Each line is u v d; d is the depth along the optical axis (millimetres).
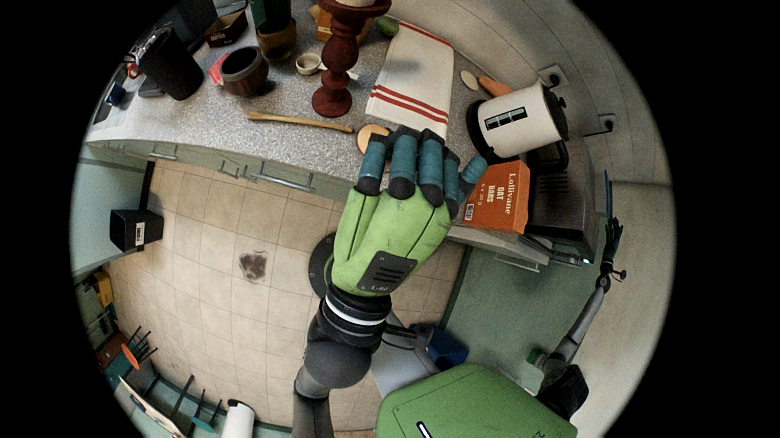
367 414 1512
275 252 1122
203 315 985
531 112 222
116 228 376
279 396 1217
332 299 143
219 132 241
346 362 145
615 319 253
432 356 1065
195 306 959
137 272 711
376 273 130
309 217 1159
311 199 1150
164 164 760
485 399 177
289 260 1153
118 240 386
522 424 103
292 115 278
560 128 191
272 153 279
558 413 89
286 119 267
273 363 1181
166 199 811
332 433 209
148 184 699
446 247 1465
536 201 451
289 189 1104
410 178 110
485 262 1271
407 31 303
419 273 1422
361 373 151
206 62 185
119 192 369
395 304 1398
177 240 881
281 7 154
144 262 751
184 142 216
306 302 1212
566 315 564
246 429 833
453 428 144
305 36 249
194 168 874
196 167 878
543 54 187
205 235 961
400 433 157
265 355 1157
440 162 119
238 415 926
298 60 242
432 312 1511
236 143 256
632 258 228
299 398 289
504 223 284
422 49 321
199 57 170
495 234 436
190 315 944
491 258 1224
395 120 327
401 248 121
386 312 147
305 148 294
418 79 329
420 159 123
